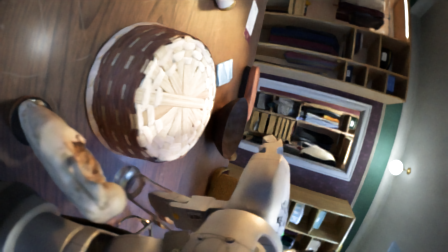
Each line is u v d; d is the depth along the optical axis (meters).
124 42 0.179
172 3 0.252
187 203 0.152
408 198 1.469
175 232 0.099
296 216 2.216
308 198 2.298
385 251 1.441
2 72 0.089
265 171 0.143
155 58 0.173
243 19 0.499
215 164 0.597
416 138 1.658
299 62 2.406
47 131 0.067
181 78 0.219
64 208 0.168
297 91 2.687
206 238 0.086
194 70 0.238
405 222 1.338
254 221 0.100
